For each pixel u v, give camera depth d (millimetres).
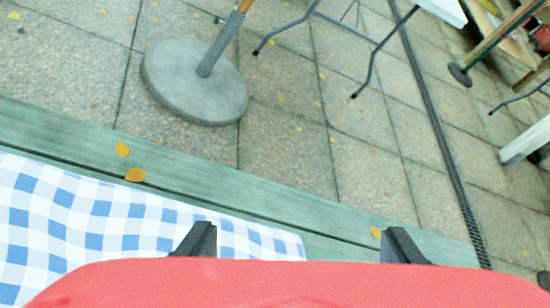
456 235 2547
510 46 4192
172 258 102
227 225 812
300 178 2156
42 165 701
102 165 1119
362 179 2395
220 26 2516
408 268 99
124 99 1882
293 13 3019
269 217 1301
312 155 2296
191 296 84
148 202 753
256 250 816
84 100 1777
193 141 1946
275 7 2942
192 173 1247
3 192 646
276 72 2540
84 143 1128
